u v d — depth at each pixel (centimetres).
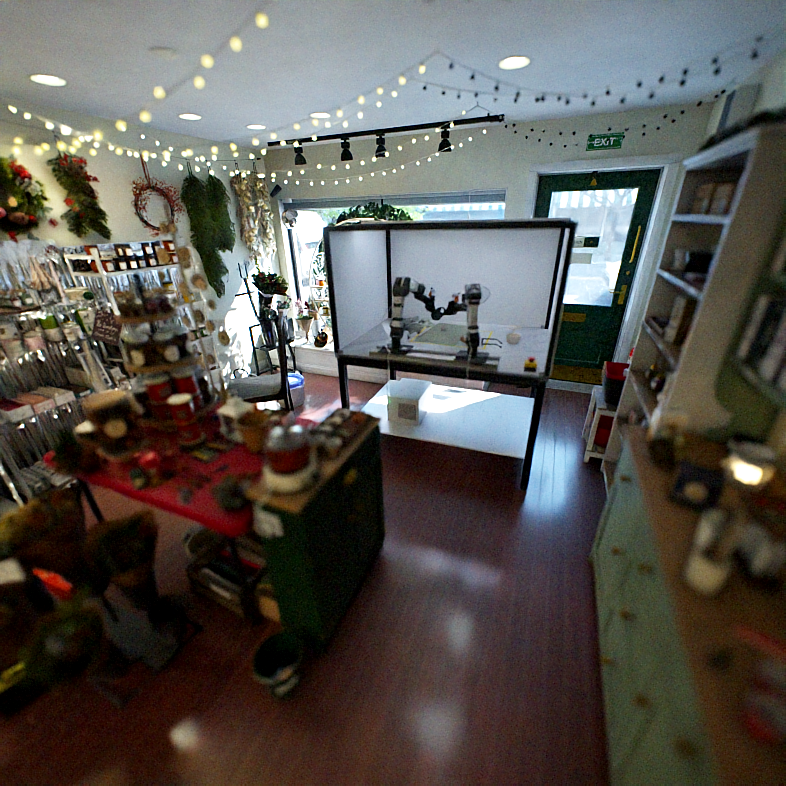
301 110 267.2
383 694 146.0
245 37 159.2
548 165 319.8
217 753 130.8
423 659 157.2
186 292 196.6
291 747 131.9
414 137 352.3
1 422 220.0
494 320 315.8
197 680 151.8
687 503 117.1
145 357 169.4
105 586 162.0
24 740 135.3
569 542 211.6
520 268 291.5
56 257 260.0
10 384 248.4
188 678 152.5
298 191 420.4
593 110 284.6
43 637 124.1
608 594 152.6
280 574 144.5
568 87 231.5
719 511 115.3
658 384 203.2
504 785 122.0
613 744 119.2
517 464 278.8
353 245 262.9
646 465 137.0
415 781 123.3
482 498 246.0
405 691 146.8
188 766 127.9
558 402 369.2
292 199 432.9
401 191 377.2
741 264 129.8
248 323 438.0
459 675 151.5
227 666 156.4
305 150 397.9
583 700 142.8
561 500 242.8
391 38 163.1
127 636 166.8
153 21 144.9
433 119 300.1
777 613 85.8
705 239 193.5
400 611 176.6
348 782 123.4
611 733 122.6
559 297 193.0
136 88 216.2
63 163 247.8
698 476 114.7
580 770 124.9
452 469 274.9
